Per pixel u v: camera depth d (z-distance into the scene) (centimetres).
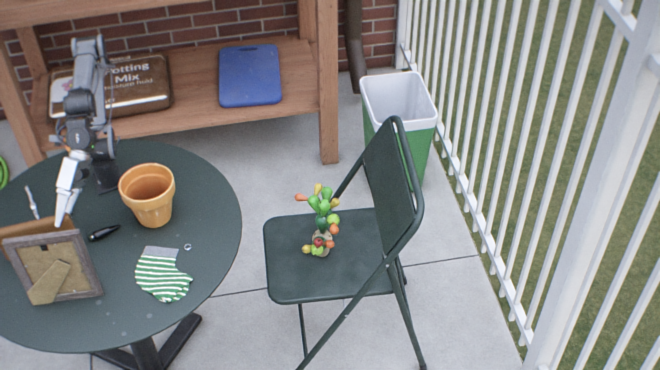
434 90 313.3
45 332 177.4
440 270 284.2
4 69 249.0
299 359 259.3
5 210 202.0
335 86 287.1
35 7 240.5
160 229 198.0
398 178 205.5
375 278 208.3
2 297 183.6
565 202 202.9
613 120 165.0
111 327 178.6
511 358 260.7
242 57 312.0
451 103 292.8
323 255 228.8
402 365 258.4
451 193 309.2
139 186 197.3
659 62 146.1
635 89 155.0
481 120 259.6
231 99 294.6
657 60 146.5
